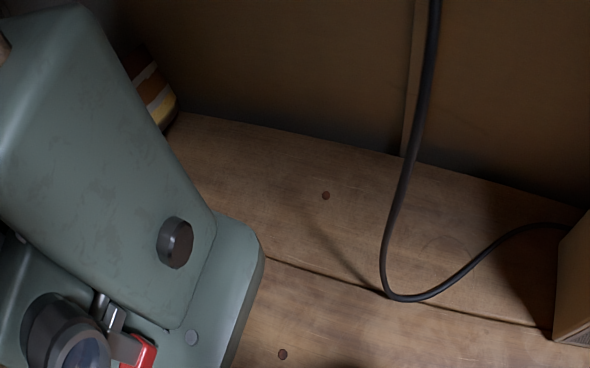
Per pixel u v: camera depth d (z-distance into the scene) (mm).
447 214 294
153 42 341
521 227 269
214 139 373
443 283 270
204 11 286
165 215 198
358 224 306
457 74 244
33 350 119
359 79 291
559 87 203
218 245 269
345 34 259
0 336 115
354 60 277
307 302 285
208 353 234
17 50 111
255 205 331
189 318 247
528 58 201
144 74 316
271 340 276
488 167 308
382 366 252
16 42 116
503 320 246
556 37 175
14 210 101
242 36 298
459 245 280
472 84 245
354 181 324
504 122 257
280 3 256
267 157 351
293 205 325
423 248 286
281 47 294
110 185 151
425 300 268
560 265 235
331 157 339
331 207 317
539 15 172
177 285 222
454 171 311
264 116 382
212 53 328
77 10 114
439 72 251
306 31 270
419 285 273
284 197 330
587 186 257
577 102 201
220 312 246
